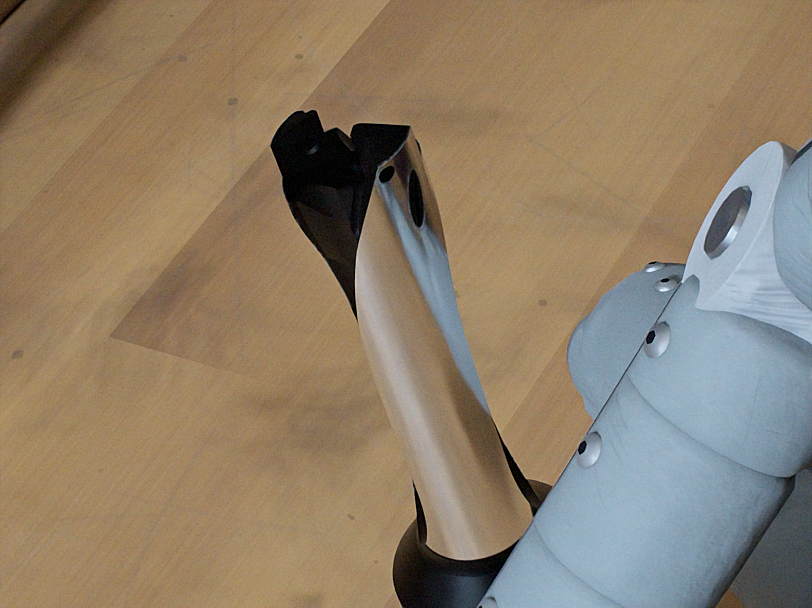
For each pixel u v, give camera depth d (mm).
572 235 378
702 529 139
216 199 411
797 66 396
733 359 136
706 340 137
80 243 413
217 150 422
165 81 444
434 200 212
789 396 136
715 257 139
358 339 373
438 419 226
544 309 367
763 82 395
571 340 240
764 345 135
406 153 205
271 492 352
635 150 391
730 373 136
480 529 239
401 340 217
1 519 364
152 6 466
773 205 133
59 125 443
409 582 251
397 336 217
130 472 364
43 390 385
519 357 360
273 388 370
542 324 364
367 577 334
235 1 459
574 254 375
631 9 421
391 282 212
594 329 234
